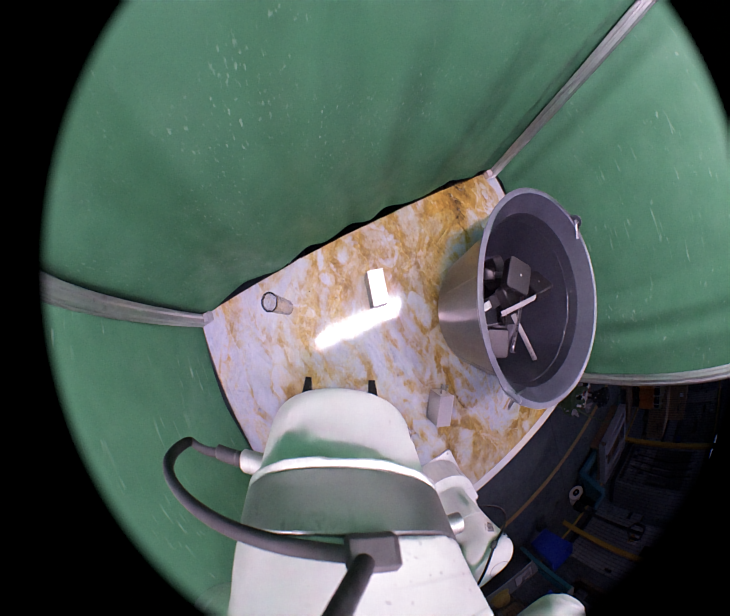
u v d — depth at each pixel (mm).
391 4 108
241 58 91
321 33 106
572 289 363
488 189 583
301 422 77
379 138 259
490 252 513
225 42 73
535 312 459
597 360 422
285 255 399
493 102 290
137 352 149
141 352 158
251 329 393
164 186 112
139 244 128
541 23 141
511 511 1137
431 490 54
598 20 113
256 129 153
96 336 72
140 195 96
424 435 420
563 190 415
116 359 101
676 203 148
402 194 473
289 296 425
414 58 163
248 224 244
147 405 132
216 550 82
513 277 400
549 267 414
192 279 256
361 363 429
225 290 368
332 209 361
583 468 1282
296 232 368
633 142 205
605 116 242
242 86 110
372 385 130
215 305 372
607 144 266
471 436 437
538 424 479
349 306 447
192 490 127
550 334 392
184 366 258
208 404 285
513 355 449
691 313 133
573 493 1193
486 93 251
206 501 137
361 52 143
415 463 74
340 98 176
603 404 847
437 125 292
